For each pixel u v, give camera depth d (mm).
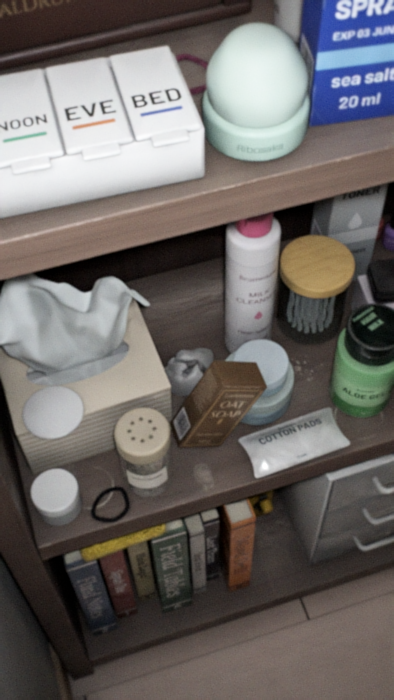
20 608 906
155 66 470
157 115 447
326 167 484
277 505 1200
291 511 1157
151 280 946
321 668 1128
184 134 438
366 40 455
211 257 960
